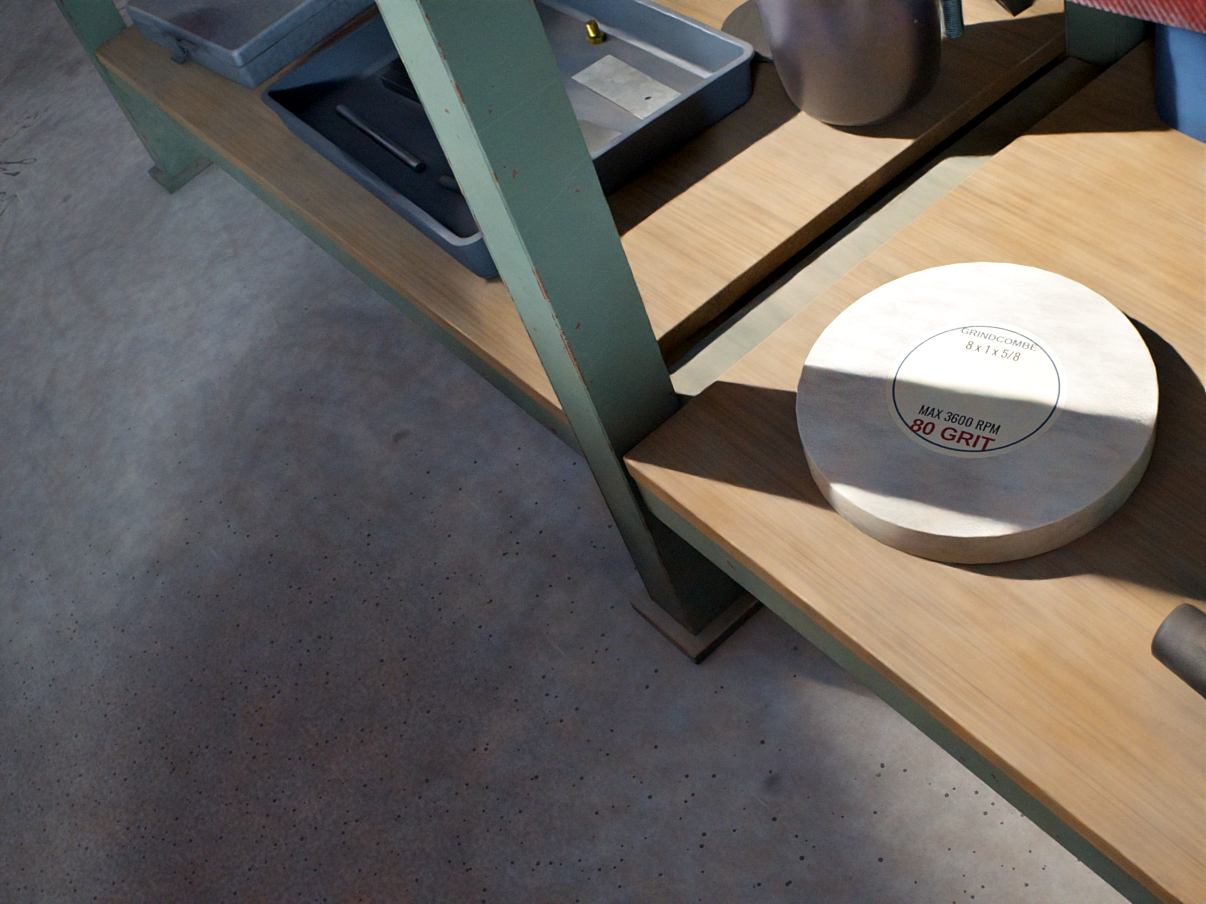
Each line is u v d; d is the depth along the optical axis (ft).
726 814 2.787
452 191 3.035
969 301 2.372
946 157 2.827
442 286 2.857
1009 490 2.121
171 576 3.551
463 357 2.930
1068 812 1.890
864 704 2.860
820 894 2.642
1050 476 2.119
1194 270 2.411
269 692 3.240
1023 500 2.105
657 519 2.653
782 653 2.977
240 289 4.232
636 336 2.302
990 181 2.666
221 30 3.620
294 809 3.029
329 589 3.383
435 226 2.749
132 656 3.419
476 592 3.266
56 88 5.661
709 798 2.817
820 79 2.695
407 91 3.299
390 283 2.961
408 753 3.047
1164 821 1.841
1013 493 2.116
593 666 3.068
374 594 3.338
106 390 4.116
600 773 2.908
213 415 3.893
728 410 2.459
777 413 2.428
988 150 2.813
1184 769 1.877
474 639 3.187
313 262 4.211
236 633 3.375
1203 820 1.827
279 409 3.830
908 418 2.248
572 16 3.390
